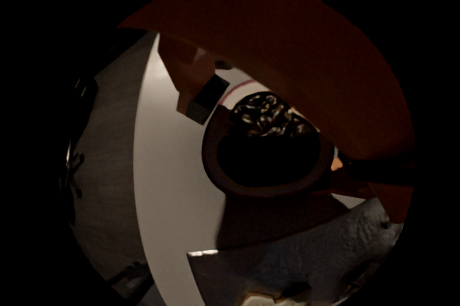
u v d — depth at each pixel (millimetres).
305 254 92
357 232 98
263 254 91
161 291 78
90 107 891
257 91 77
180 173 96
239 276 87
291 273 89
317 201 100
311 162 66
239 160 74
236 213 95
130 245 760
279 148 70
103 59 986
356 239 97
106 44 1012
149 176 94
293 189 65
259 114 76
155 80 107
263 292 85
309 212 98
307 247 93
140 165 95
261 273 88
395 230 101
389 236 99
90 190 786
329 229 97
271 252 92
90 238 702
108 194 804
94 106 897
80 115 722
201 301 80
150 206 91
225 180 73
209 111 61
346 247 95
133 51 1020
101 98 914
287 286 87
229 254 89
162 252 86
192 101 59
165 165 96
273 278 88
